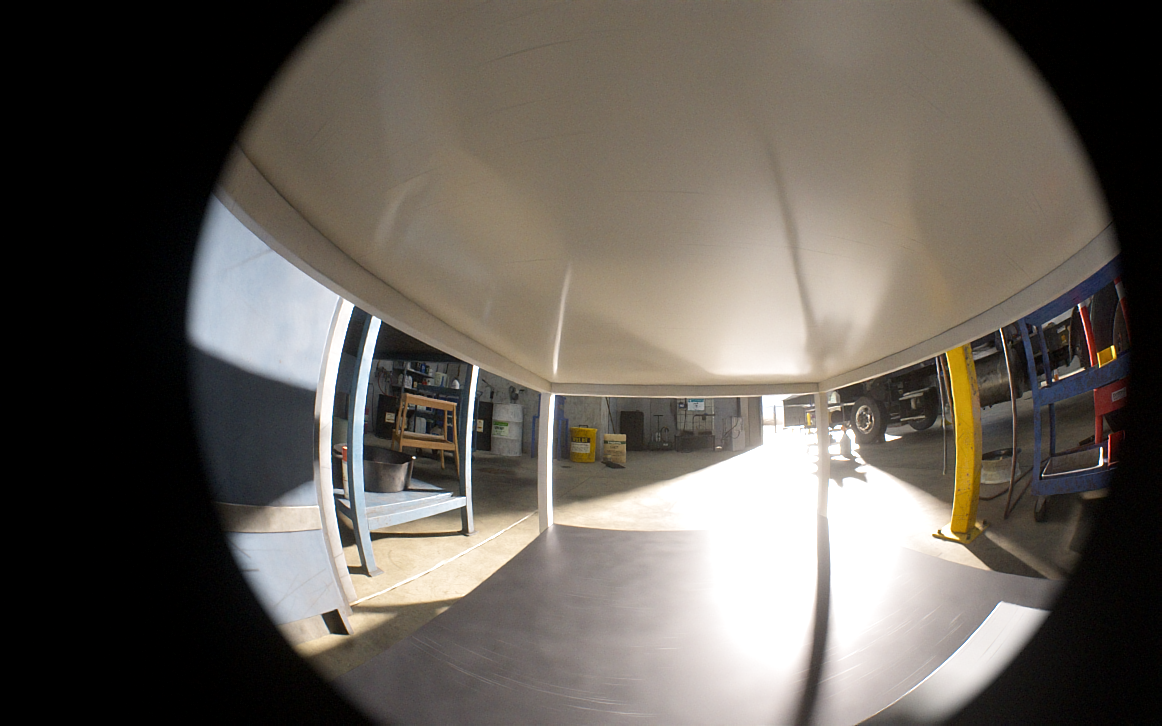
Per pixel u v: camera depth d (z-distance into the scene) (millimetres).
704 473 3252
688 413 6858
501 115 93
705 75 82
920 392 3055
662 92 93
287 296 149
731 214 179
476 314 344
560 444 4115
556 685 135
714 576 474
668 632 281
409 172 107
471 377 1105
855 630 182
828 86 73
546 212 174
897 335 406
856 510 1169
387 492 602
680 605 365
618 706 115
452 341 389
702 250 224
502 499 1556
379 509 471
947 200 109
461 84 66
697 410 6841
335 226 115
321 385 272
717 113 103
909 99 57
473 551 743
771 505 1631
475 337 442
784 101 89
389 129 69
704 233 202
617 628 288
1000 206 79
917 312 303
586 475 2950
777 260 230
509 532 1036
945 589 147
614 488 2363
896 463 2043
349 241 141
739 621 295
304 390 195
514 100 86
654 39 64
